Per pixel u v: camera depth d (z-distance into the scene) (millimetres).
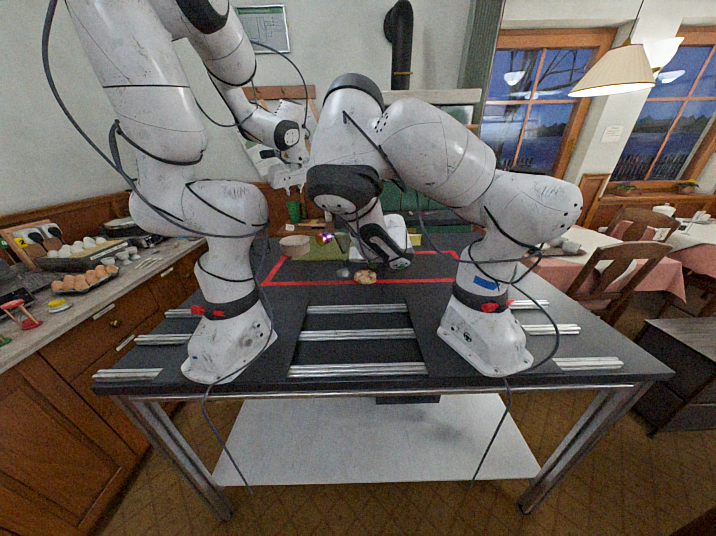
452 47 1597
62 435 812
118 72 299
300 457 964
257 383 520
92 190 1521
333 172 322
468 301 527
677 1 1502
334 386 526
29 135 1229
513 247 428
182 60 1608
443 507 988
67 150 1393
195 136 374
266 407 1154
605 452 1147
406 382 522
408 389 560
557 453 779
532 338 583
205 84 1673
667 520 935
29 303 887
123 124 339
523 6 1505
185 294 1421
